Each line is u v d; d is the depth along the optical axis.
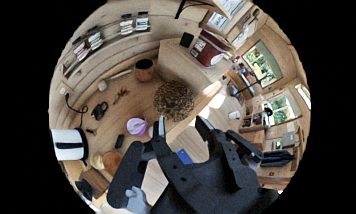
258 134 0.998
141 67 0.303
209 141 0.081
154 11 0.102
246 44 1.258
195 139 1.267
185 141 1.205
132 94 0.294
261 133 0.931
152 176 0.865
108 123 0.225
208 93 0.429
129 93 0.290
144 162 0.054
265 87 1.624
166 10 0.117
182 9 0.122
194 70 0.207
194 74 0.218
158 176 0.894
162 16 0.148
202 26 0.303
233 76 2.266
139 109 0.288
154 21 0.161
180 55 0.194
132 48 0.242
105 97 0.243
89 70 0.128
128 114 0.268
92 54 0.077
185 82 0.273
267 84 1.498
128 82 0.300
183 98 0.218
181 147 1.157
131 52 0.260
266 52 0.768
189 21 0.238
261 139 0.837
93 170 0.101
